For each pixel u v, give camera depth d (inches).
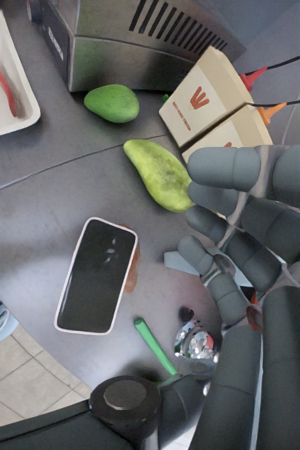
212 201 2.49
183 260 7.12
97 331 6.29
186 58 7.92
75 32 3.81
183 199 8.06
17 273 5.20
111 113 7.22
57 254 6.27
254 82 10.67
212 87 6.92
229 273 2.71
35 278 5.59
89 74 6.21
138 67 7.28
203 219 3.08
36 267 5.69
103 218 7.70
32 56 5.95
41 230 6.02
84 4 2.95
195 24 5.35
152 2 3.71
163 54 6.95
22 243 5.50
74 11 3.12
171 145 11.08
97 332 6.28
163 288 9.08
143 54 6.44
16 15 5.09
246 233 2.57
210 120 8.19
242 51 8.56
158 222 9.52
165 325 8.78
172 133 10.72
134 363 7.28
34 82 6.09
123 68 6.89
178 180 7.77
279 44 7.45
